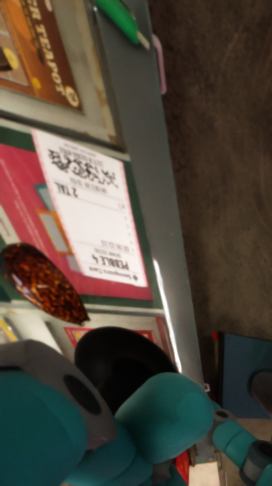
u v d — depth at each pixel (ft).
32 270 0.652
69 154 0.603
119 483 0.173
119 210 0.688
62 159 0.602
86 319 0.843
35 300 0.698
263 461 0.276
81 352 0.905
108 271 0.785
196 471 1.688
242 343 2.828
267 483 0.251
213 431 0.346
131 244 0.747
